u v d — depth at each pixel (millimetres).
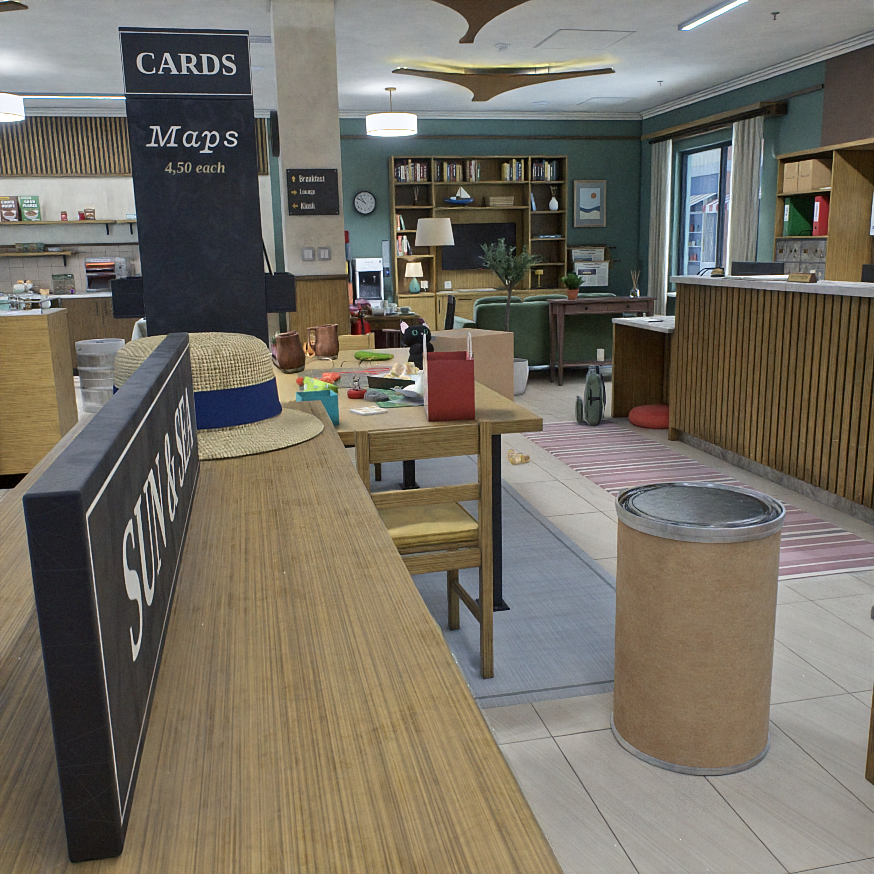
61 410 5083
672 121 10226
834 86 7431
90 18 5947
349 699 362
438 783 304
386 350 4823
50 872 265
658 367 6622
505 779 305
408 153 10459
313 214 5824
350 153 10315
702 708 2142
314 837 278
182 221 1205
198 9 5791
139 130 1170
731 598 2079
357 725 342
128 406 378
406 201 10555
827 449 4210
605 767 2222
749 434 4871
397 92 9082
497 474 3092
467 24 6355
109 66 7485
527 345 8348
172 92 1169
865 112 7087
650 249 10566
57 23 6055
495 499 3110
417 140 10450
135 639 326
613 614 3120
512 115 10587
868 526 4012
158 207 1195
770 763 2221
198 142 1189
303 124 5708
